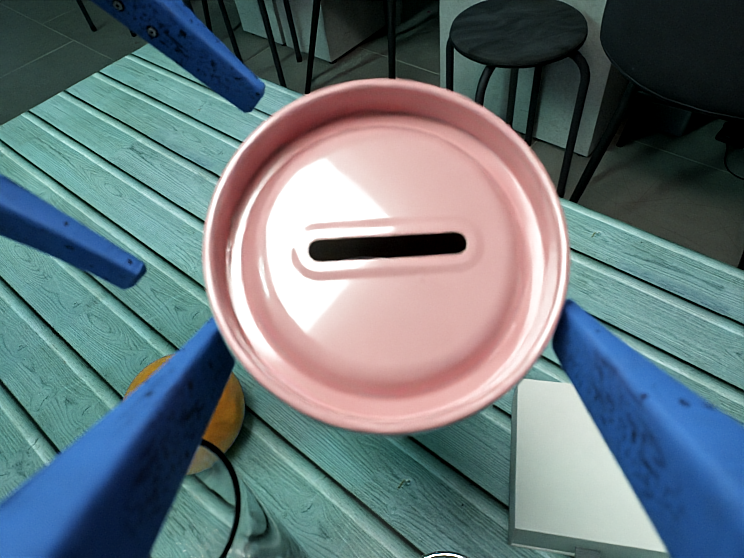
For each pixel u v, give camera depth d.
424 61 2.025
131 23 0.152
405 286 0.107
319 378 0.107
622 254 0.422
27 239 0.117
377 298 0.106
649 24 0.891
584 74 1.197
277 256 0.107
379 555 0.306
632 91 1.105
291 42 2.134
